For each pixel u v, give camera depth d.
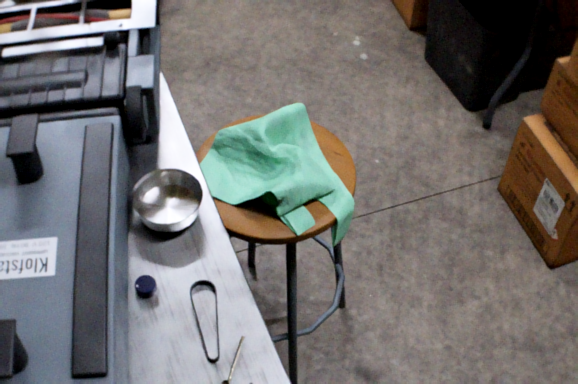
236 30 2.801
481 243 2.306
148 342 1.069
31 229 1.001
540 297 2.209
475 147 2.531
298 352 2.063
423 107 2.621
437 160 2.485
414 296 2.185
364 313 2.144
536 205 2.228
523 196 2.286
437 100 2.647
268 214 1.535
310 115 2.564
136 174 1.240
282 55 2.731
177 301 1.110
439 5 2.504
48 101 1.169
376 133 2.535
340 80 2.672
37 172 1.040
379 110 2.598
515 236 2.330
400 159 2.476
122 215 1.098
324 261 2.234
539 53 2.849
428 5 2.778
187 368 1.050
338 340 2.091
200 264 1.148
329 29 2.833
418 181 2.428
